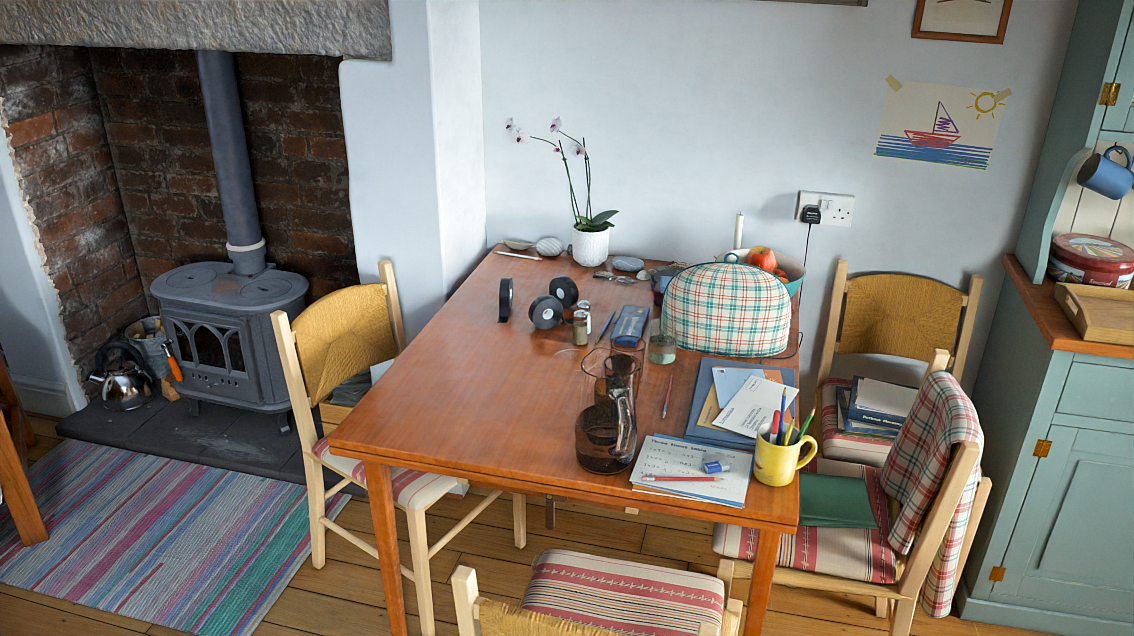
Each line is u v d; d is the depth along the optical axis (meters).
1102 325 1.748
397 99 2.029
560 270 2.331
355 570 2.265
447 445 1.577
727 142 2.221
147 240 3.012
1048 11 1.888
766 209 2.278
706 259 2.389
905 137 2.099
